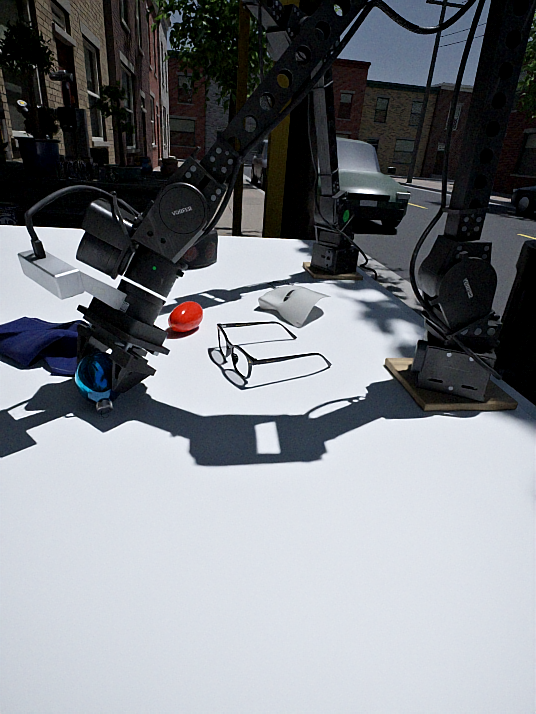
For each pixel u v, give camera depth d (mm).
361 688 262
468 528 385
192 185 451
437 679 270
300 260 1301
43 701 244
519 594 328
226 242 1465
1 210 2182
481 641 294
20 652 266
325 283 1088
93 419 491
